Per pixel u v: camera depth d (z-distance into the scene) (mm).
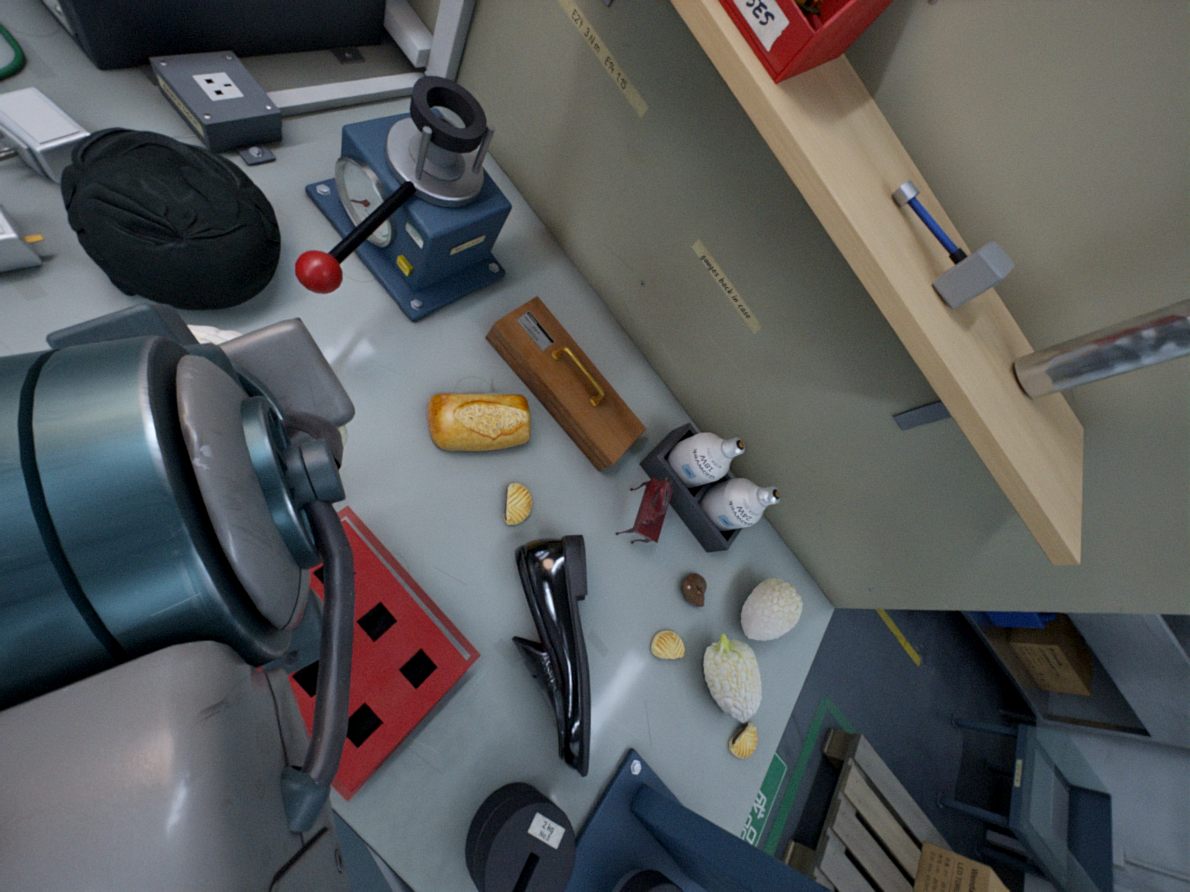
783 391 712
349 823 464
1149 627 1813
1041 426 437
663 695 678
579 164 706
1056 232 434
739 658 672
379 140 547
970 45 402
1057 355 409
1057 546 391
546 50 636
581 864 549
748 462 842
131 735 59
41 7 528
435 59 729
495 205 607
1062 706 2500
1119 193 397
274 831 69
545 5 603
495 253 750
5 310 443
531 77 673
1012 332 474
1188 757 2056
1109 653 1976
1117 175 393
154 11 527
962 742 2325
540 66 655
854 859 1774
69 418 68
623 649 667
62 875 50
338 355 584
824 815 1761
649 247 713
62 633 65
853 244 357
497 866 459
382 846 471
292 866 70
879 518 736
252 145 598
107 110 532
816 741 1844
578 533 683
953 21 400
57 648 65
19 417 66
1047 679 2413
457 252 624
